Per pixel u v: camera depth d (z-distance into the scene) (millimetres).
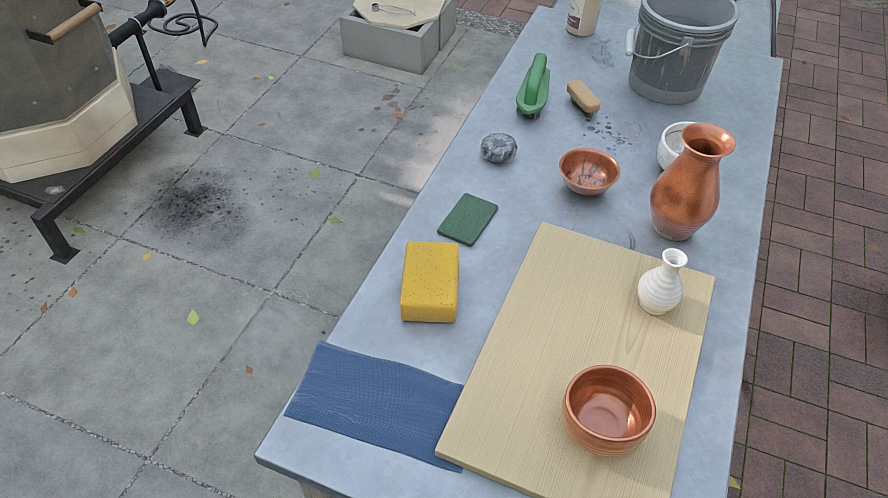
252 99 2794
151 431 1806
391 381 953
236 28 3157
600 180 1229
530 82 1318
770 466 1776
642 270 1079
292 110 2750
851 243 2319
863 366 1989
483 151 1290
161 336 2008
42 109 2021
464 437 880
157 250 2235
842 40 3196
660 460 867
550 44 1553
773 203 2445
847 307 2136
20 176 2143
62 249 2171
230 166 2516
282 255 2230
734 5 1319
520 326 1000
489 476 856
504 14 3294
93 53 2094
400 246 1128
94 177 2206
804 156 2623
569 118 1369
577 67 1492
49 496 1685
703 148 1064
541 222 1144
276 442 892
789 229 2358
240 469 1742
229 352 1978
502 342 980
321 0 3346
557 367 955
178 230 2295
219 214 2347
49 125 2072
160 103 2441
